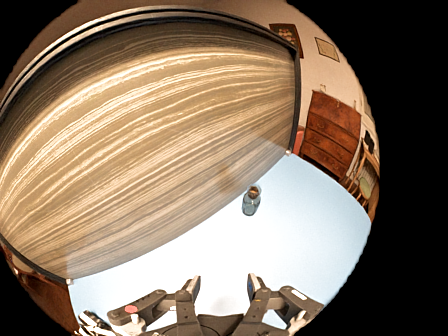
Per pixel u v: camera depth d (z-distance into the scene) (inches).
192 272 13.58
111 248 12.93
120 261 15.22
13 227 4.31
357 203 7.63
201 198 15.69
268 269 10.81
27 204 5.52
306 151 50.53
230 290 10.48
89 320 5.78
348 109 18.10
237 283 10.92
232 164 15.37
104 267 14.42
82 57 4.13
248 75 9.97
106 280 13.51
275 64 10.59
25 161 4.62
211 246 15.82
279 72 11.60
